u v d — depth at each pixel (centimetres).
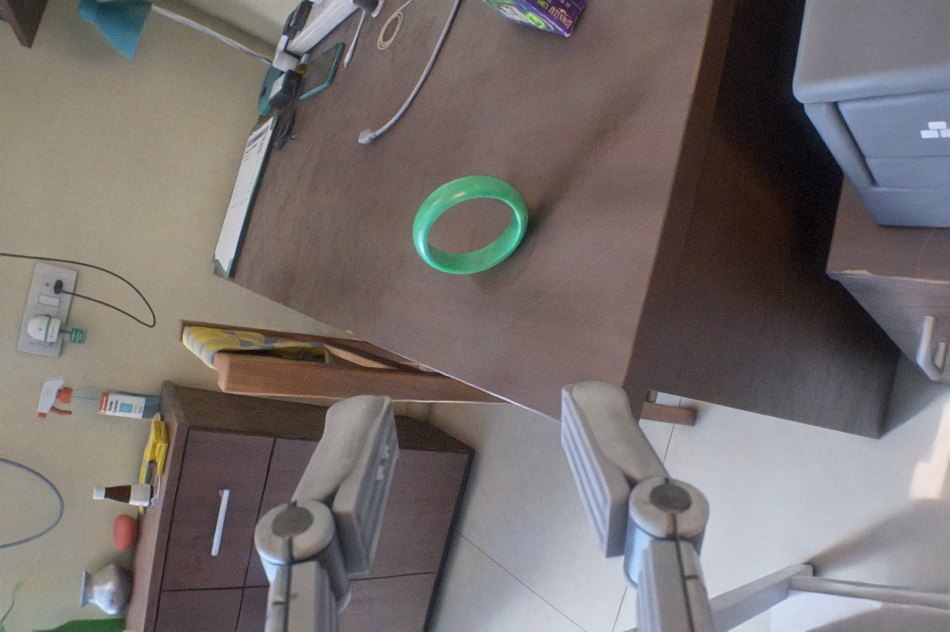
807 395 46.7
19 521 99.7
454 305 37.9
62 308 100.7
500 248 33.7
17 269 94.5
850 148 21.2
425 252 31.1
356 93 65.5
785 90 34.8
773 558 82.0
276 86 94.6
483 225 37.3
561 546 116.3
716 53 26.7
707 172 29.4
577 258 29.6
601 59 31.5
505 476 134.9
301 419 122.7
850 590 61.9
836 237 30.6
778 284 38.2
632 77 29.2
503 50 40.4
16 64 88.2
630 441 8.9
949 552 63.5
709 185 29.7
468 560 138.6
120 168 104.5
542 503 123.4
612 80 30.4
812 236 41.6
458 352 36.3
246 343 58.7
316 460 8.9
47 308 98.8
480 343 34.7
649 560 6.6
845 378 54.7
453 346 36.9
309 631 5.6
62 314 100.8
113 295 107.6
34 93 91.2
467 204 39.4
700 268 30.4
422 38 53.4
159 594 92.1
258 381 45.8
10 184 91.4
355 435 9.4
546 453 126.0
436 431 156.3
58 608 106.2
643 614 6.4
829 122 19.7
